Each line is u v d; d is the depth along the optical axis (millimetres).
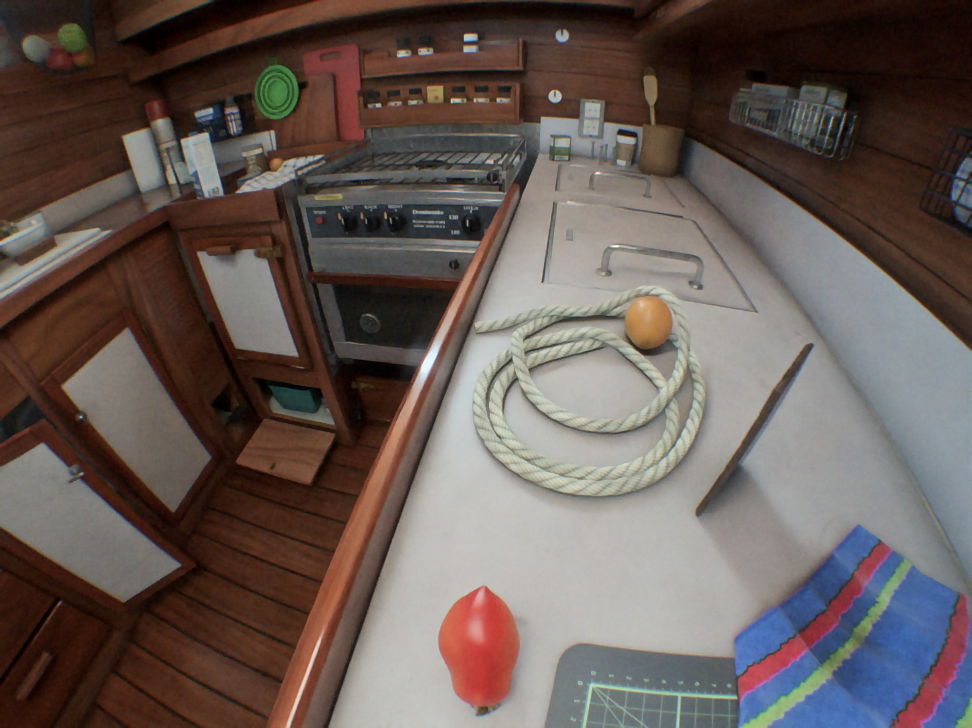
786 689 140
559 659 177
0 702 403
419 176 786
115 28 839
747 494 253
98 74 852
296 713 128
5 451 455
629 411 323
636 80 975
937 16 184
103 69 862
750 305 460
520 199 778
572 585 214
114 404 802
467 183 800
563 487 259
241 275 988
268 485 1287
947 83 196
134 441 871
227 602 942
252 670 801
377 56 985
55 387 625
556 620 198
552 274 506
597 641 187
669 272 521
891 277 288
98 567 682
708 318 433
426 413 295
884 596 167
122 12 803
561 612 201
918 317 253
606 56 939
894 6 202
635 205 758
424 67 997
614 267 526
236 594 966
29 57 559
